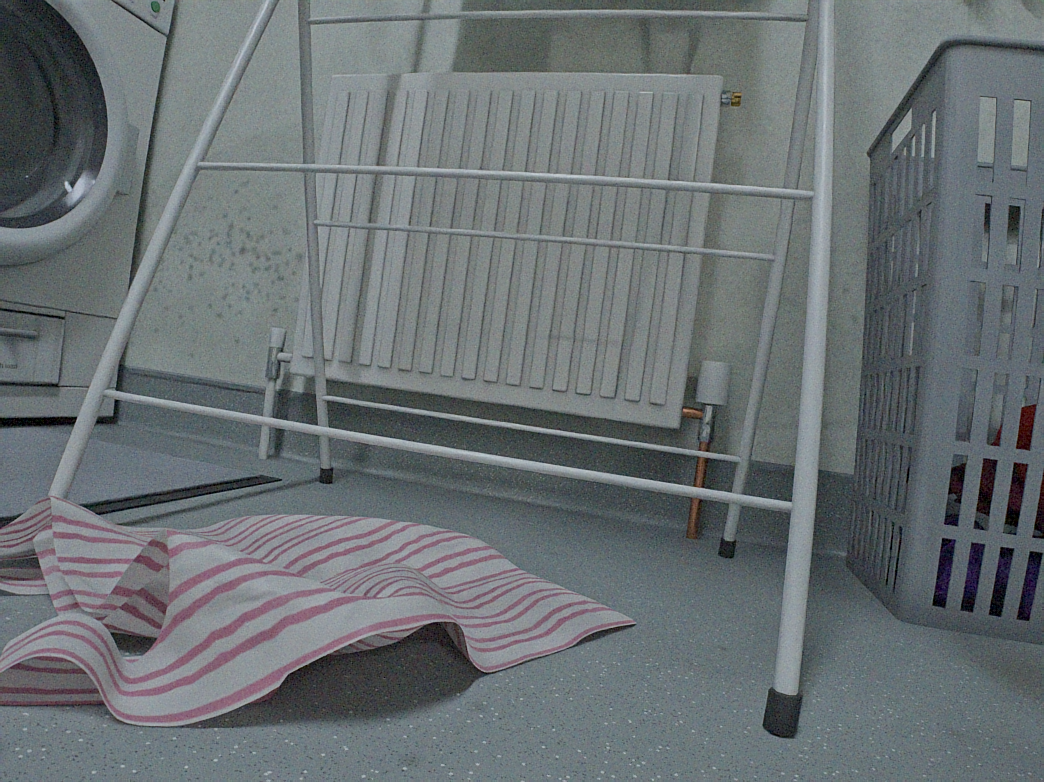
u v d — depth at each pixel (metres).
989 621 0.560
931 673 0.459
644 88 0.875
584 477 0.419
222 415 0.488
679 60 0.926
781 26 0.887
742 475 0.735
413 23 1.040
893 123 0.719
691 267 0.858
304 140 0.752
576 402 0.898
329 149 0.998
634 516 0.936
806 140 0.879
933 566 0.572
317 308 0.823
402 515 0.778
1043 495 0.578
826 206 0.443
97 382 0.517
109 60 0.988
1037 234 0.535
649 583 0.623
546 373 0.909
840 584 0.704
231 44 1.137
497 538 0.727
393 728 0.310
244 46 0.624
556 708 0.352
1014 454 0.549
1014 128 0.805
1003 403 0.773
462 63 1.016
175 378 1.155
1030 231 0.537
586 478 0.419
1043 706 0.410
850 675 0.443
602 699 0.369
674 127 0.860
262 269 1.112
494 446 0.994
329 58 1.081
